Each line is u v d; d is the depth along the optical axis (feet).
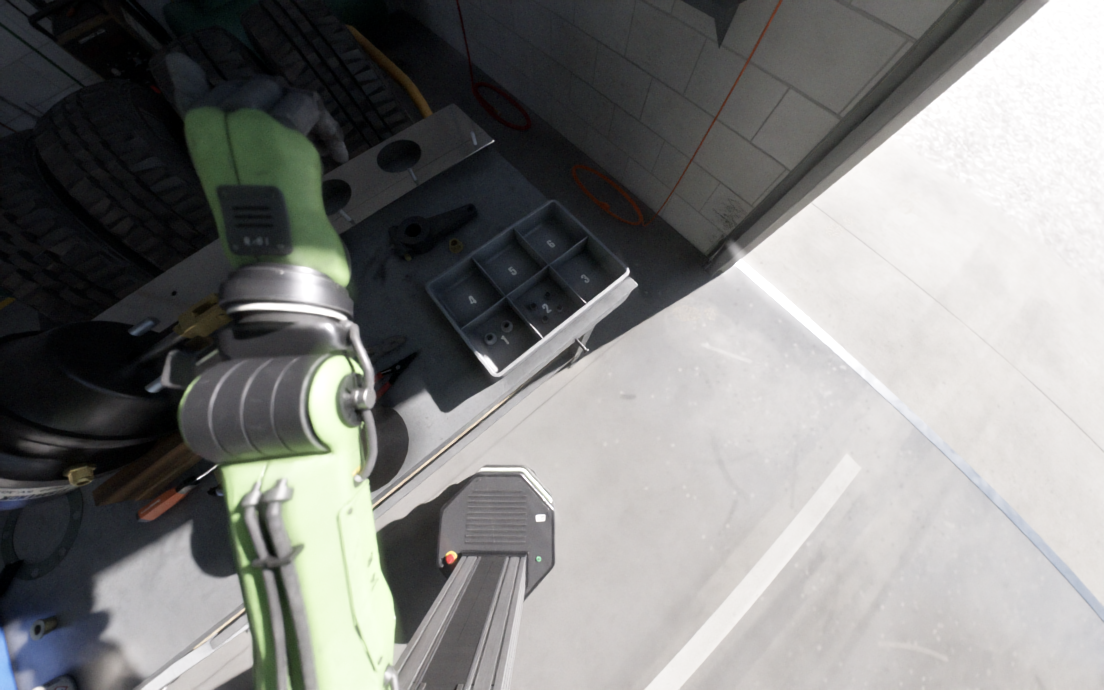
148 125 2.008
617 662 3.459
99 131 1.819
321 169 0.513
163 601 1.300
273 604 0.415
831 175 2.976
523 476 3.418
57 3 3.410
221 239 0.464
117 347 1.109
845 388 4.426
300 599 0.426
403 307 1.757
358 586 0.516
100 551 1.368
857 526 3.834
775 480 4.052
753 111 3.188
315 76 2.180
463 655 1.806
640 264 5.189
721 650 3.462
